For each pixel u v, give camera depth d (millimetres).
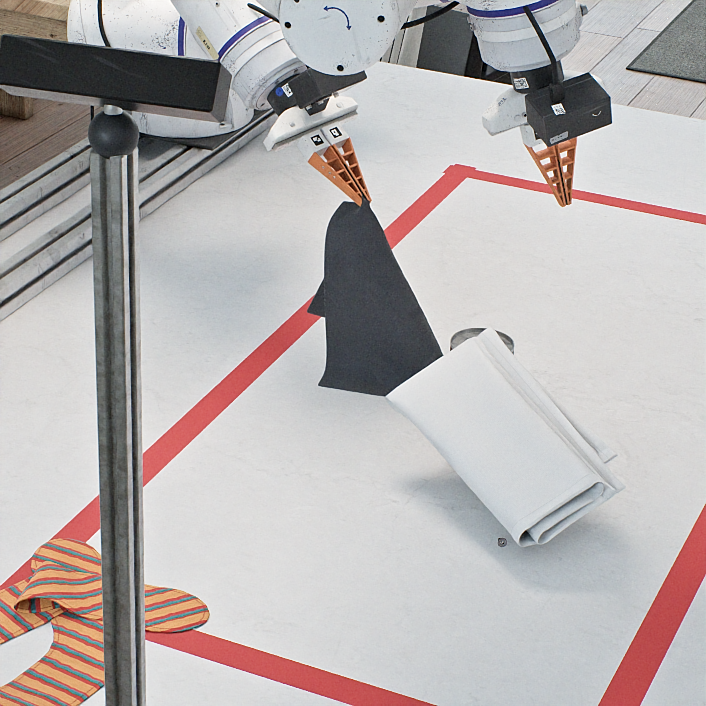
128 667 1152
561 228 2438
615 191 2558
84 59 975
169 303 2193
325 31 1533
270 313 2181
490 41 1682
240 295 2220
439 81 2932
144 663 1170
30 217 2379
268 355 2087
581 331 2173
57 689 1540
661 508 1835
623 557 1755
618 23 5754
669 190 2570
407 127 2745
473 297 2242
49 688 1540
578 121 1664
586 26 5714
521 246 2381
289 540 1757
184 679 1563
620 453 1927
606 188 2567
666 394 2045
